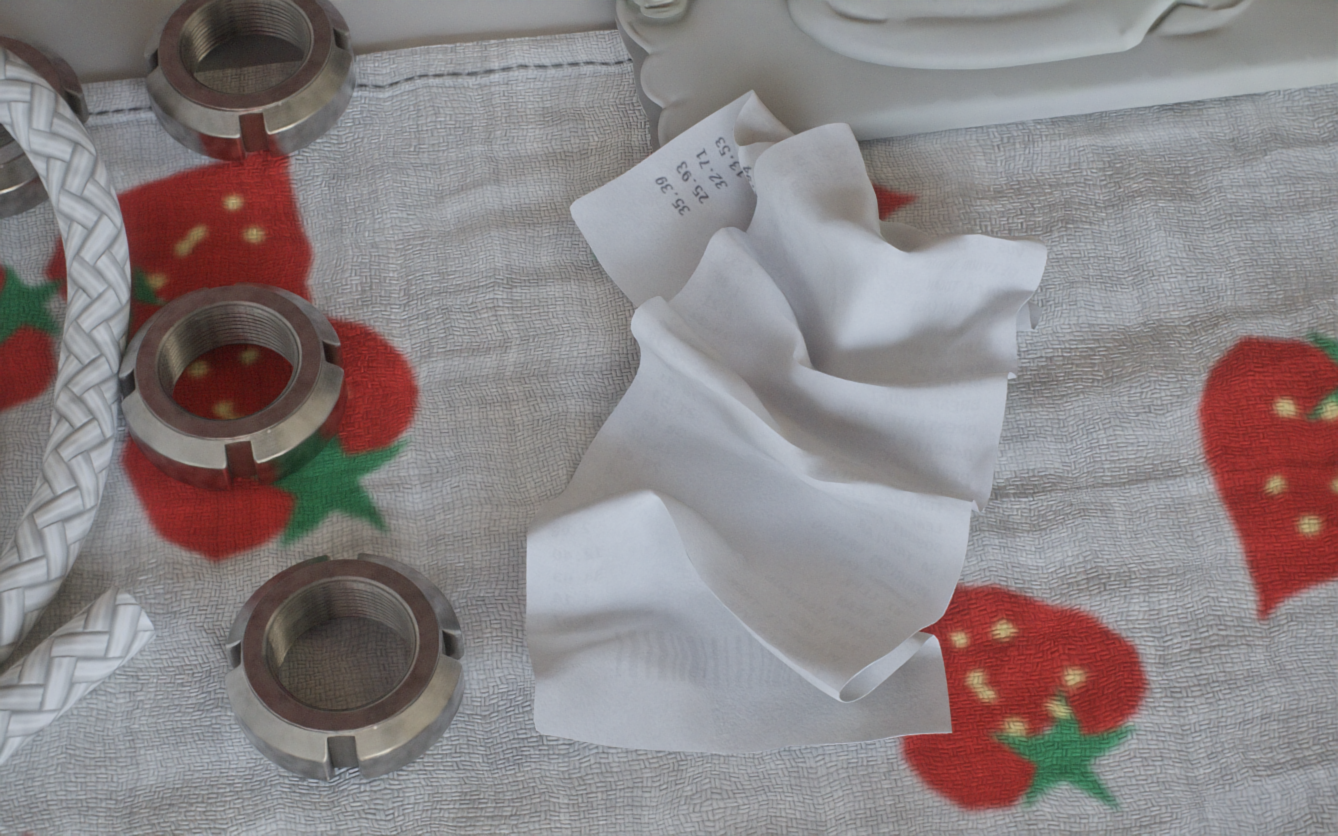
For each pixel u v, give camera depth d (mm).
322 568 466
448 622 463
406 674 456
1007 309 494
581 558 466
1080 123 526
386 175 522
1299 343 499
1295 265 508
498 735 462
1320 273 507
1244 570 475
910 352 495
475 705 465
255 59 539
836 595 469
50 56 526
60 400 486
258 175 523
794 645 457
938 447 482
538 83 533
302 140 523
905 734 457
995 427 480
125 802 457
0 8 547
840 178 498
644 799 456
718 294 501
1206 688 465
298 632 470
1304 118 526
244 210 519
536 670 458
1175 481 485
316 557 471
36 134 503
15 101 505
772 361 494
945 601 470
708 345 490
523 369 499
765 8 533
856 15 528
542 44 538
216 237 516
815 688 464
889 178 520
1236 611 471
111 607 463
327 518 484
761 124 513
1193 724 462
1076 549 478
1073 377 496
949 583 469
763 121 513
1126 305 504
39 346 504
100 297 494
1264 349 499
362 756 452
